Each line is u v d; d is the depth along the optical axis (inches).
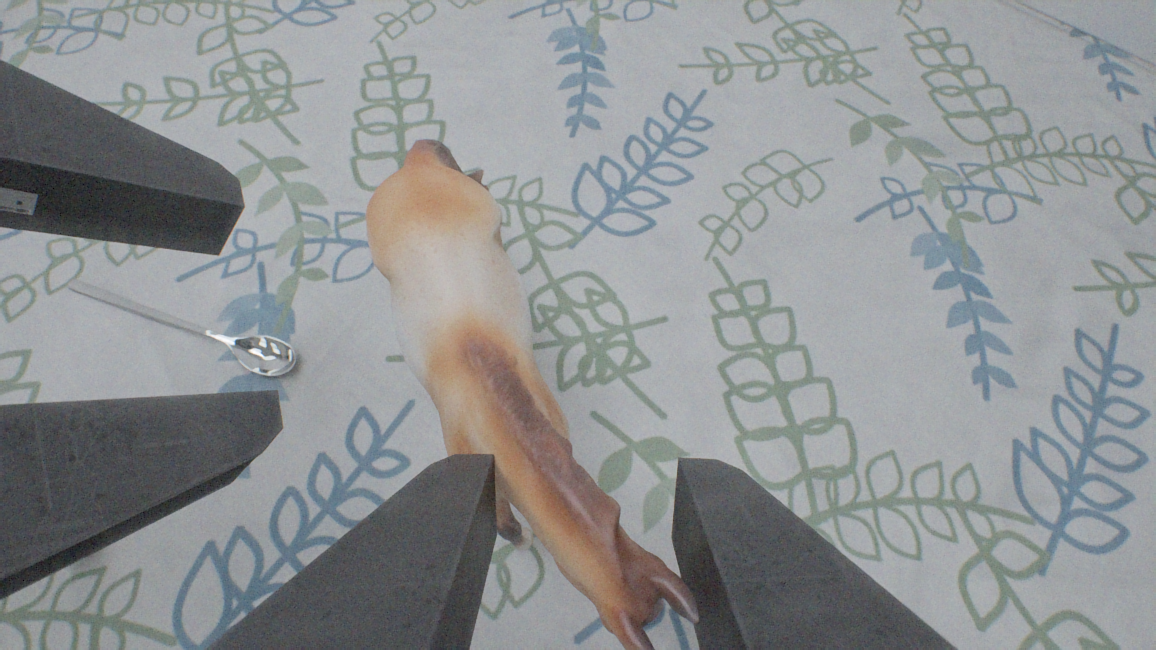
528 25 15.14
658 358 11.12
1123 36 15.38
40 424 3.40
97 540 3.93
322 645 2.84
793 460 10.35
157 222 5.15
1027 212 13.03
